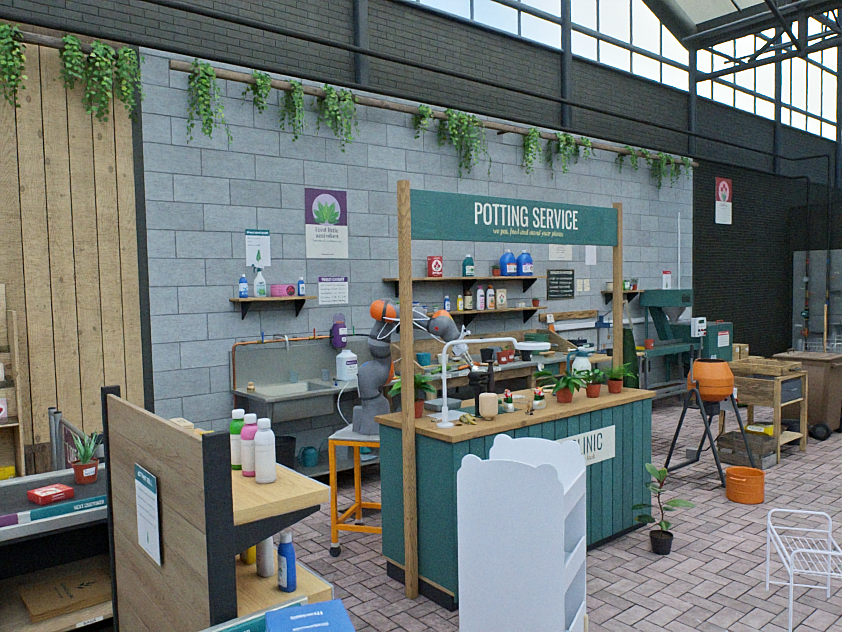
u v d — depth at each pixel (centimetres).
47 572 278.0
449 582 328.7
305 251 554.0
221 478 156.3
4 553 272.1
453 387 591.3
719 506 472.4
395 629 313.9
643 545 406.5
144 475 194.8
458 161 660.1
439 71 625.1
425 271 637.9
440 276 630.9
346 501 500.4
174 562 181.7
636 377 459.0
